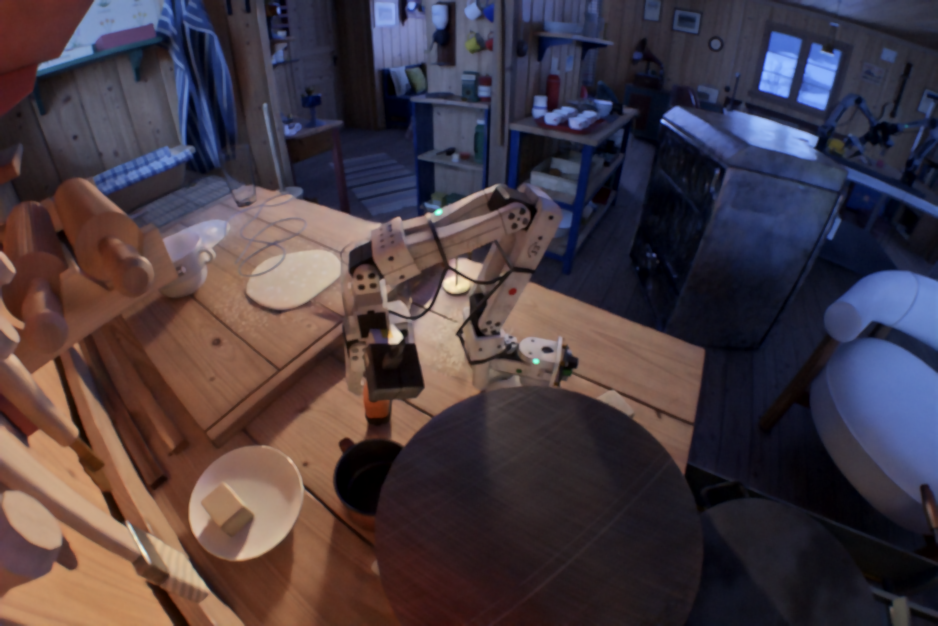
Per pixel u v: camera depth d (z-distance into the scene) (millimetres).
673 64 4103
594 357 506
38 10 150
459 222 310
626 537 154
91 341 522
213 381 445
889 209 2960
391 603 136
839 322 842
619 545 152
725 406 1336
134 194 980
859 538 420
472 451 198
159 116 1174
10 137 740
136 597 180
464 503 174
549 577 143
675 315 1507
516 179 1968
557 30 1602
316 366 500
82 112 923
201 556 291
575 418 212
